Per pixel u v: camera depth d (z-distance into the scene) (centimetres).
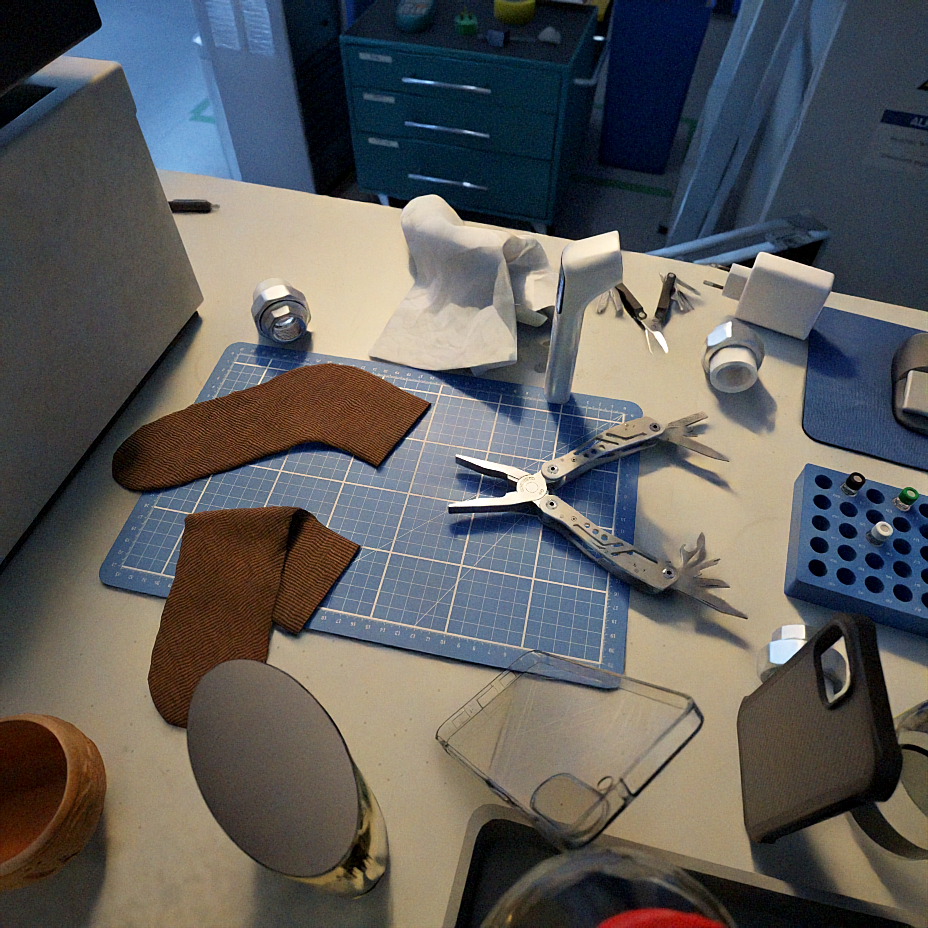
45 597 45.7
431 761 39.8
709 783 39.0
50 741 38.7
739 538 48.7
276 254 67.6
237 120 202.9
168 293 56.3
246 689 29.4
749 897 34.7
